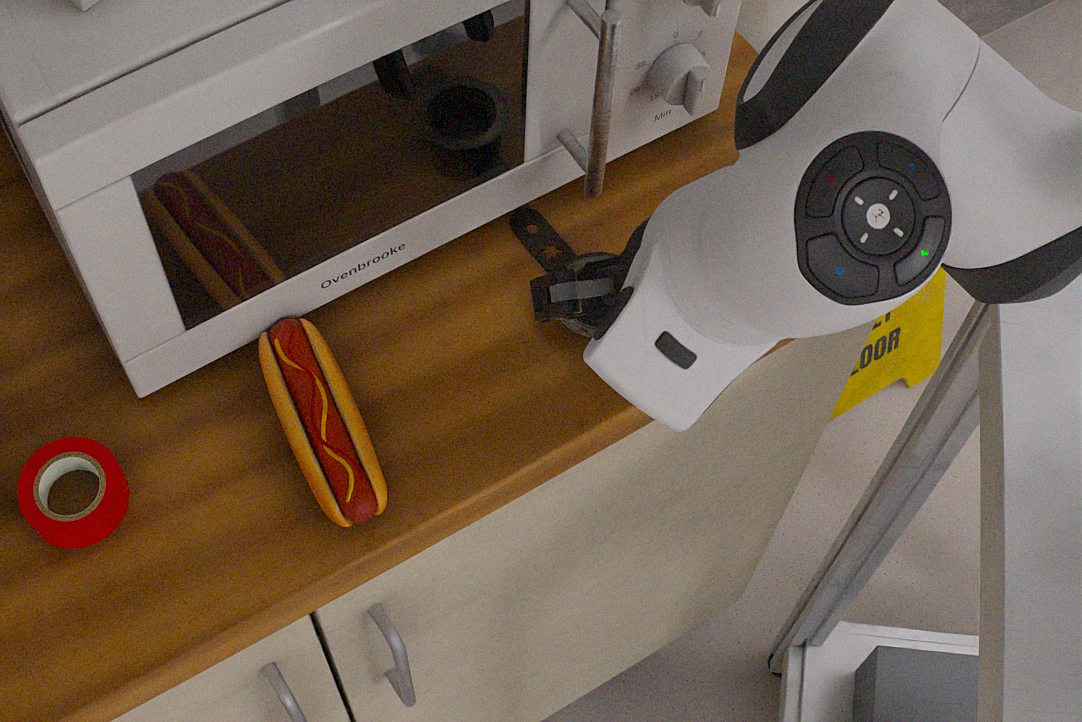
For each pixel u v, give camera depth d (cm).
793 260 54.9
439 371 90.5
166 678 81.2
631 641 149.8
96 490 85.5
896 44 58.2
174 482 86.0
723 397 101.1
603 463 97.6
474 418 88.9
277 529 84.7
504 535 97.9
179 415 88.3
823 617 152.6
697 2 83.1
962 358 101.0
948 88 58.4
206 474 86.3
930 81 57.9
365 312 92.6
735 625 175.5
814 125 56.6
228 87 69.2
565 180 95.9
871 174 54.2
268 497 85.7
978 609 177.2
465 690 126.7
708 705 170.1
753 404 106.6
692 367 67.8
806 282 55.2
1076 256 60.5
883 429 190.1
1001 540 84.9
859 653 158.6
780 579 178.8
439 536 87.8
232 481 86.2
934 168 54.9
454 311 92.8
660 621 149.9
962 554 181.0
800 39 59.7
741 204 57.8
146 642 80.7
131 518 84.6
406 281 93.9
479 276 94.2
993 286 63.3
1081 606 82.4
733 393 101.7
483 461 87.5
